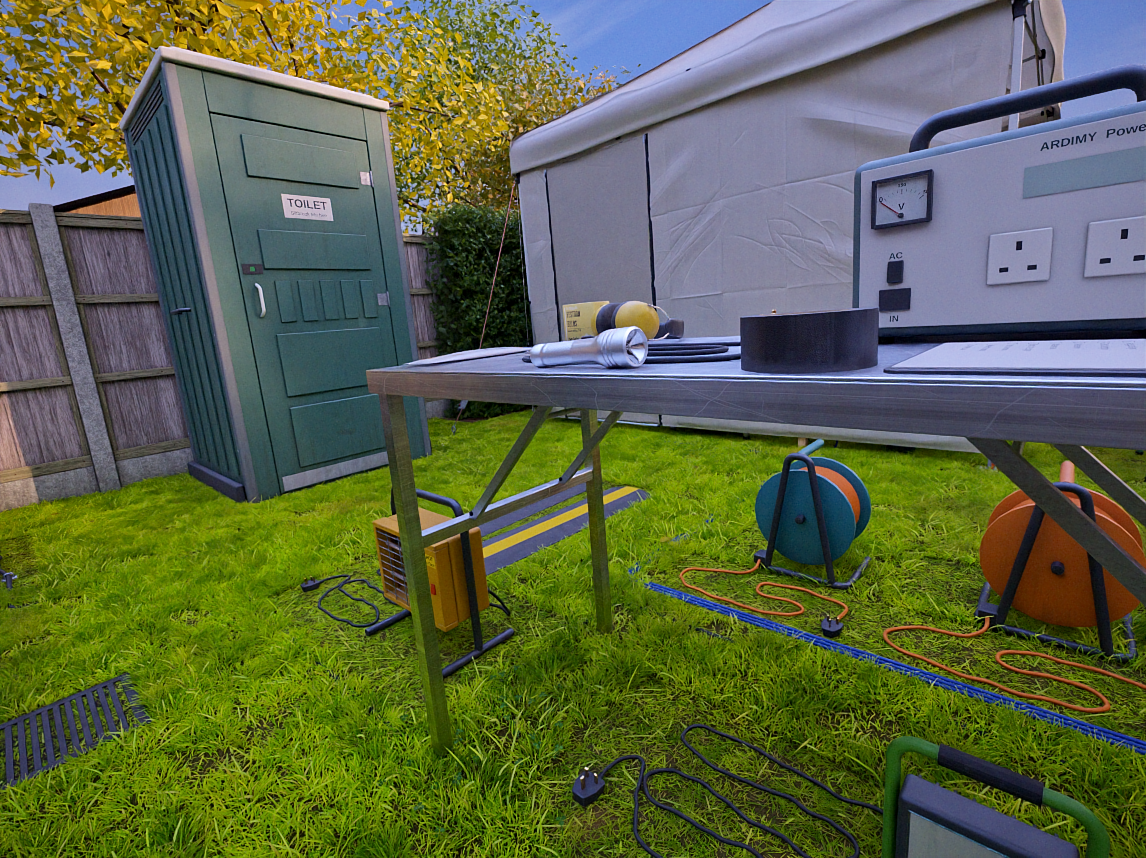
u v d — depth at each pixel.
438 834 0.869
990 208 0.541
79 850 0.906
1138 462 2.408
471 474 3.087
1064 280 0.514
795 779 0.954
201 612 1.732
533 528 2.166
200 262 2.605
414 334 3.463
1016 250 0.530
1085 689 1.103
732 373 0.477
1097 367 0.329
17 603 1.875
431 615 1.006
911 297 0.602
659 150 3.260
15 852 0.912
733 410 0.471
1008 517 1.282
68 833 0.941
